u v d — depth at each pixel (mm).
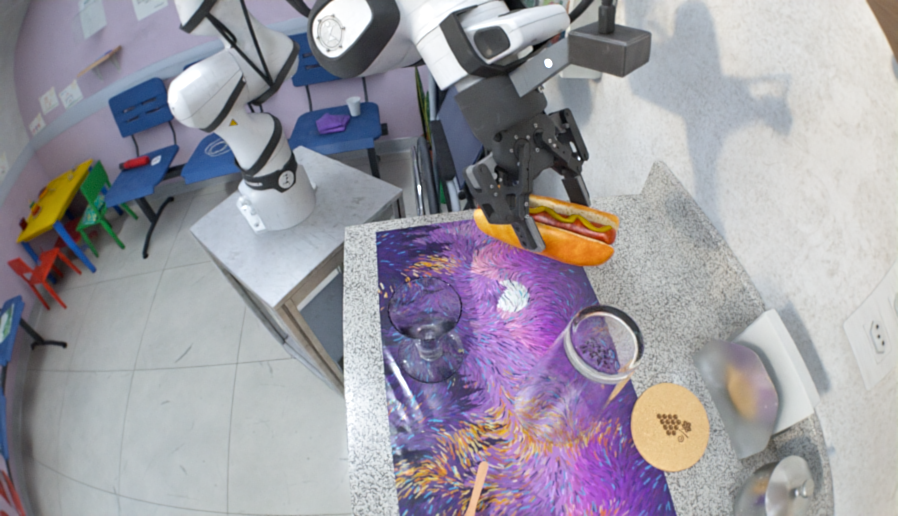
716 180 397
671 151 477
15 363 1060
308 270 681
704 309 415
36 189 1408
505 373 376
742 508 234
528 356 388
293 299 675
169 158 1543
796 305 289
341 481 1063
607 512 281
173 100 450
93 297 1520
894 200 131
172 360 1315
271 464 1085
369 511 292
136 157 1605
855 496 129
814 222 253
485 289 443
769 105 279
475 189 311
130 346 1345
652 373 368
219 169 1449
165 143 1745
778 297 316
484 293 440
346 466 1095
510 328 410
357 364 386
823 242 243
